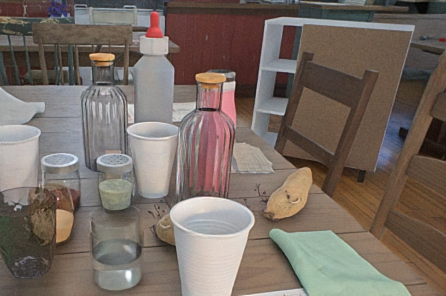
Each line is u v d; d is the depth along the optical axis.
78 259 0.611
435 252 0.916
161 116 0.853
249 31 4.373
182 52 4.349
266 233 0.690
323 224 0.722
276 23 2.543
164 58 0.827
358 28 2.359
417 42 3.167
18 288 0.552
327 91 1.365
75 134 1.100
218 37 4.345
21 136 0.762
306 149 1.454
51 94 1.463
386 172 2.877
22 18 2.070
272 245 0.659
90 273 0.583
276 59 2.949
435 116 0.924
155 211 0.744
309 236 0.680
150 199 0.786
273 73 2.970
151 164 0.747
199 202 0.523
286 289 0.565
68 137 1.078
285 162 0.969
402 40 2.289
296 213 0.754
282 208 0.710
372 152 2.584
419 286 0.580
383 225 1.063
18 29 2.095
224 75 0.730
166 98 0.842
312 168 2.904
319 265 0.607
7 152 0.687
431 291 0.572
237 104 4.388
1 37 2.728
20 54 2.517
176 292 0.552
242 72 4.556
